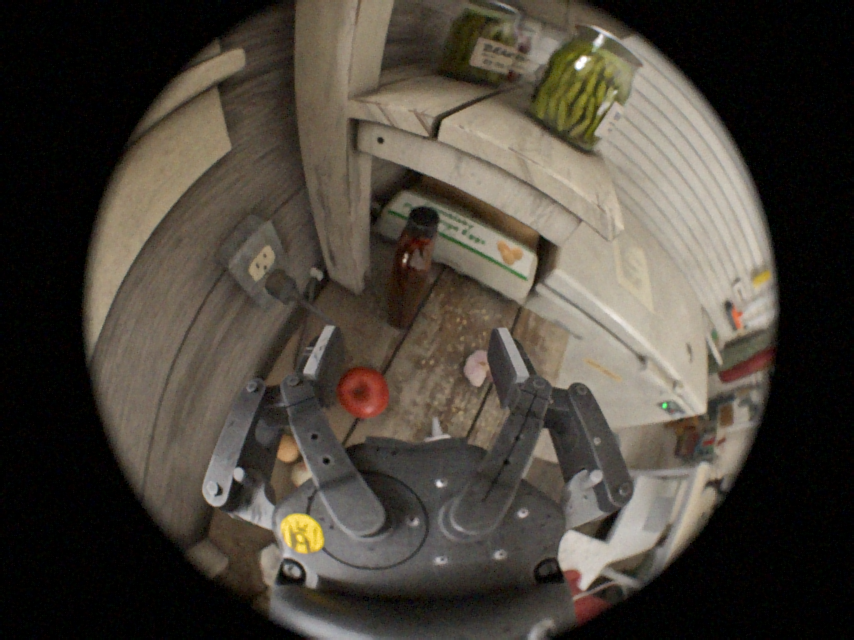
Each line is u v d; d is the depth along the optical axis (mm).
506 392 101
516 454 57
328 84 106
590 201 116
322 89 111
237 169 142
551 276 471
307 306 238
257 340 318
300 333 373
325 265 401
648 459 1247
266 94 107
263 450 65
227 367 256
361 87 117
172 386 143
